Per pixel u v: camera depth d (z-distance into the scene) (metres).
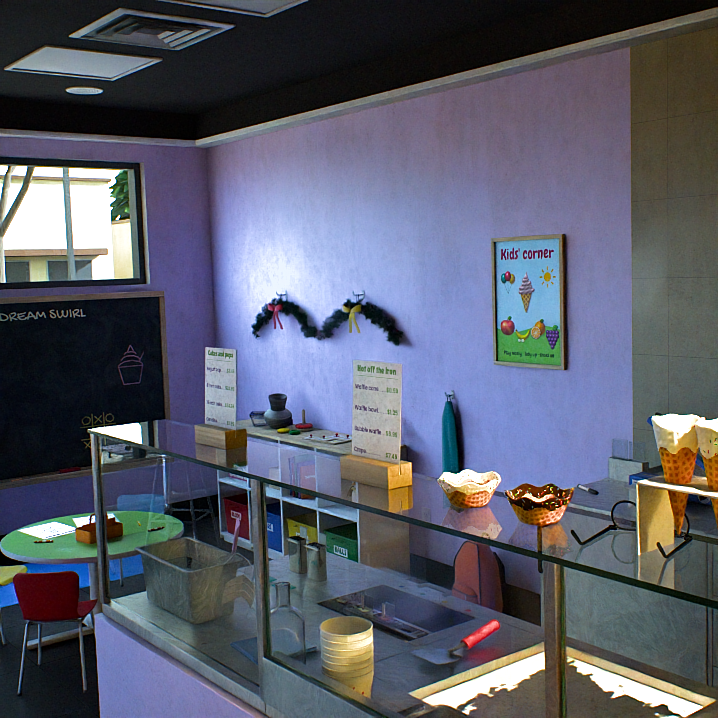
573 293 4.574
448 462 5.281
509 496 1.563
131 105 6.415
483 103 4.927
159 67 5.274
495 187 4.909
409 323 5.513
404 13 4.320
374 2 4.126
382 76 5.247
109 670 2.685
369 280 5.765
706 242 4.009
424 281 5.385
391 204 5.552
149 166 6.868
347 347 5.987
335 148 5.919
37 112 6.187
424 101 5.267
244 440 2.341
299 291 6.345
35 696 4.273
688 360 4.120
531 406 4.839
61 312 6.512
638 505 1.378
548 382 4.739
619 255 4.352
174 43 4.697
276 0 4.037
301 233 6.273
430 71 4.951
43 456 6.489
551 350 4.690
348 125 5.801
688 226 4.068
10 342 6.316
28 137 6.321
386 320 5.624
